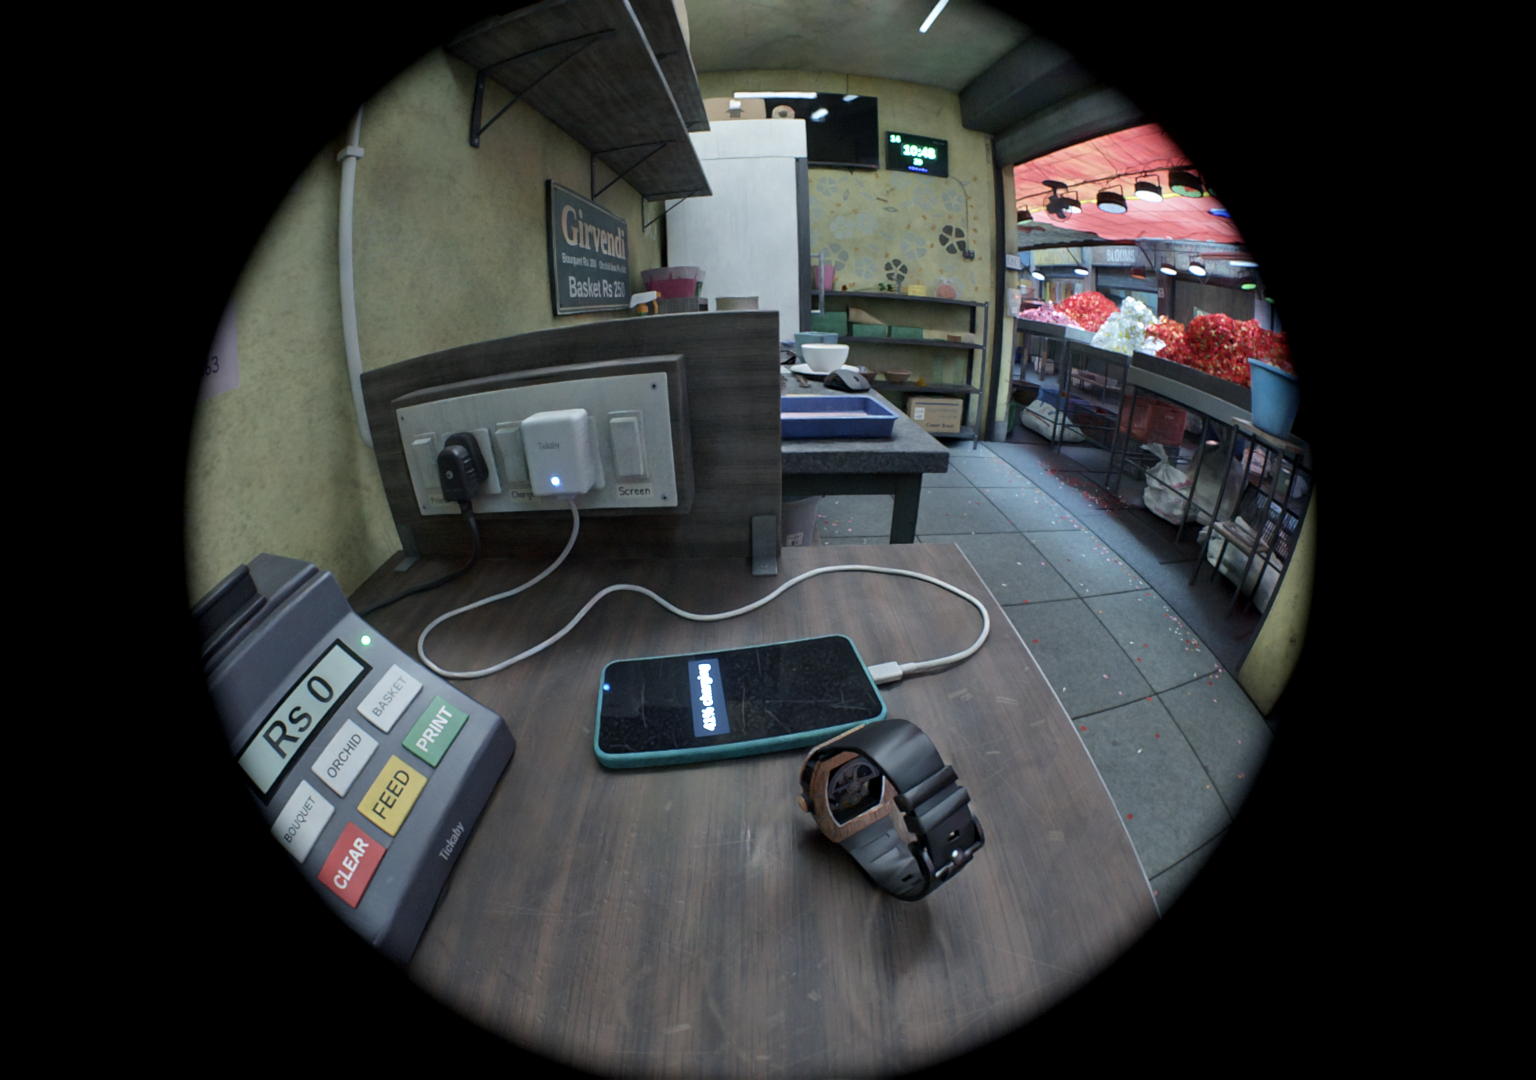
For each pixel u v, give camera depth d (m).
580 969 0.114
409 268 0.400
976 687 0.251
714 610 0.336
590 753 0.221
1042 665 1.229
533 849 0.164
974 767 0.201
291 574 0.167
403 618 0.318
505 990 0.096
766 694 0.247
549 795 0.194
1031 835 0.157
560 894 0.146
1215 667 1.014
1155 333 2.119
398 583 0.366
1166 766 0.774
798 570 0.381
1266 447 1.095
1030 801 0.175
